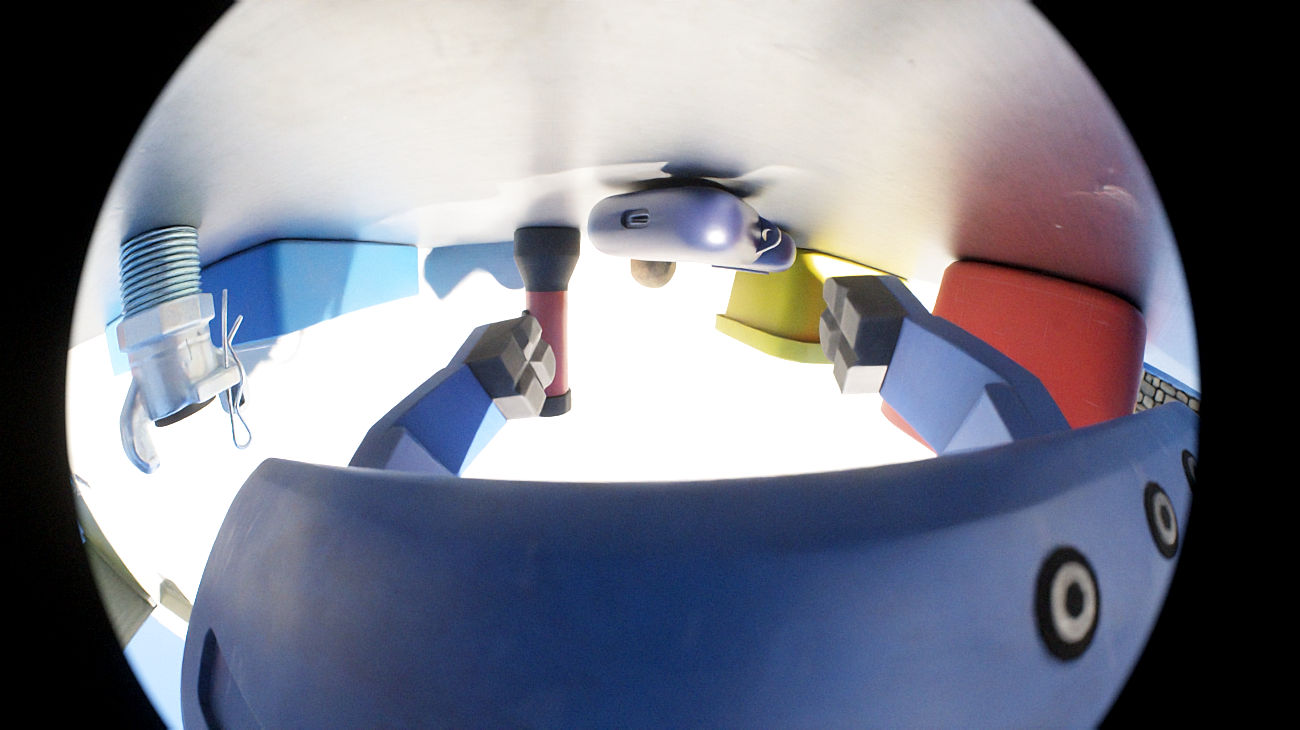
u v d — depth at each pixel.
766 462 0.554
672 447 0.503
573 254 0.236
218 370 0.054
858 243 0.145
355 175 0.057
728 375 0.472
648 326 0.423
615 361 0.434
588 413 0.456
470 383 0.063
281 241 0.095
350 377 0.365
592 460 0.486
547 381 0.077
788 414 0.523
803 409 0.525
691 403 0.479
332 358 0.348
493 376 0.063
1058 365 0.053
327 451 0.395
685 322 0.430
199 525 0.363
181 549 0.363
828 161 0.055
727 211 0.085
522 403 0.068
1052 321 0.054
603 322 0.411
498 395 0.067
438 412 0.058
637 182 0.100
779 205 0.107
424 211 0.123
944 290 0.106
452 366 0.061
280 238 0.093
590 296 0.395
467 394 0.063
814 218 0.115
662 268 0.289
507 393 0.066
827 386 0.517
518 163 0.076
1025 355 0.067
